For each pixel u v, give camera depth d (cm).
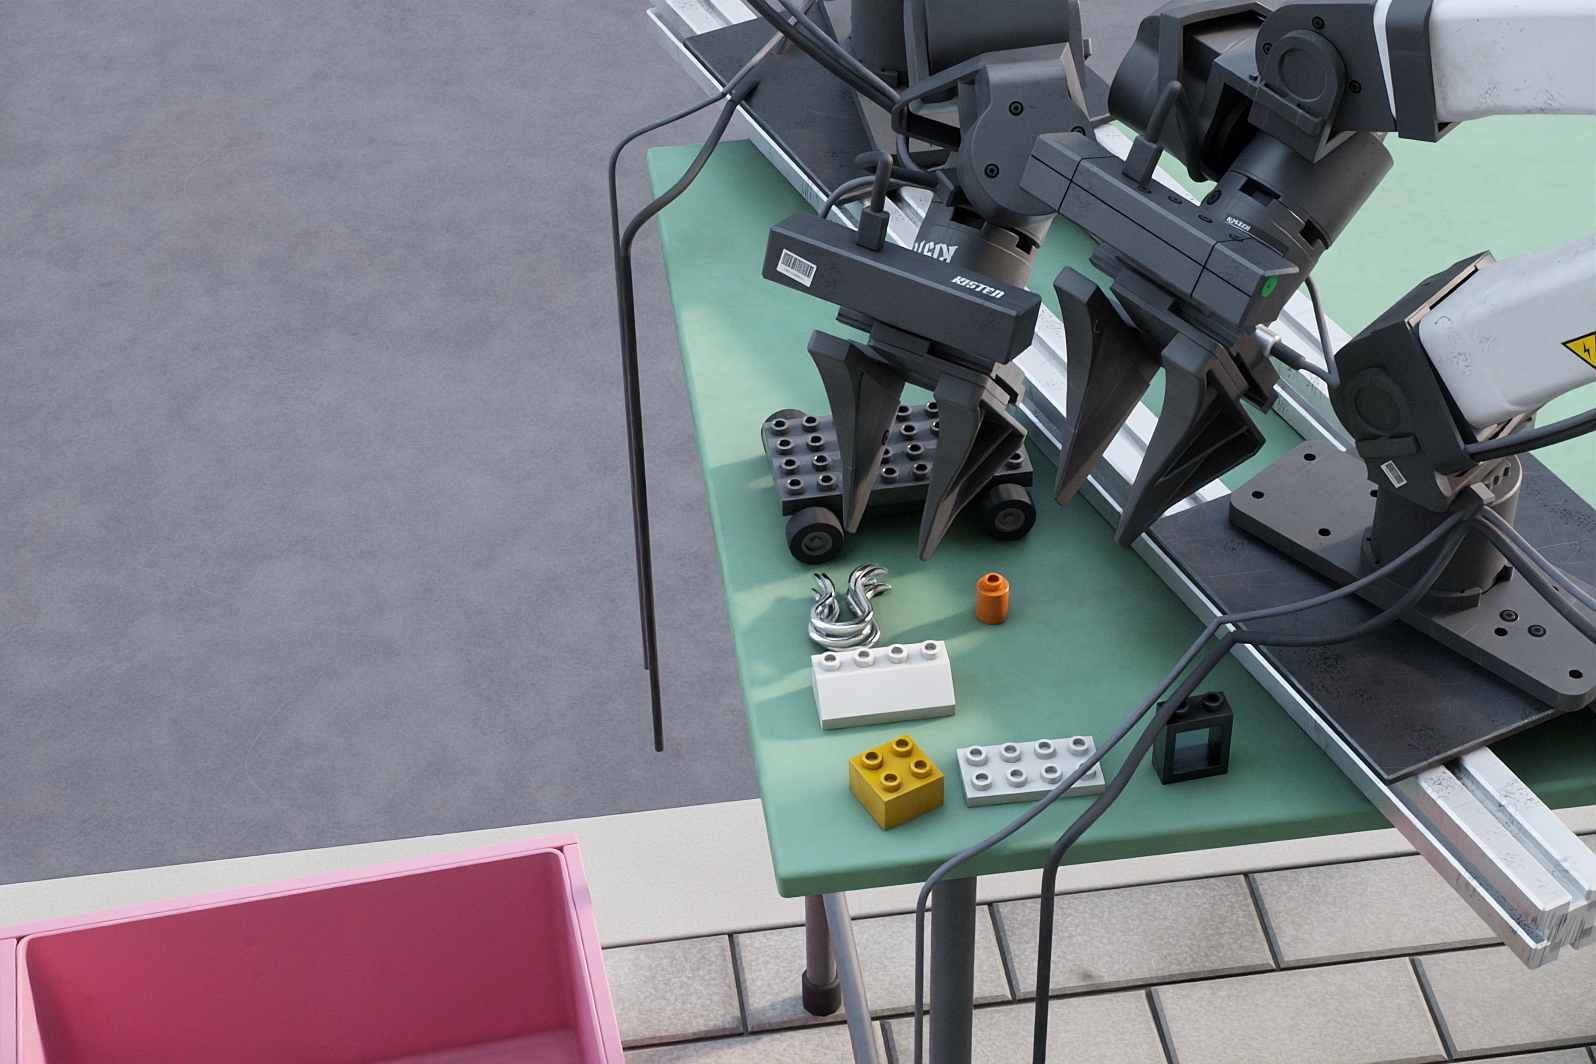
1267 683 138.5
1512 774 129.0
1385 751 129.3
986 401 134.6
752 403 156.6
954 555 146.9
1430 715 131.0
